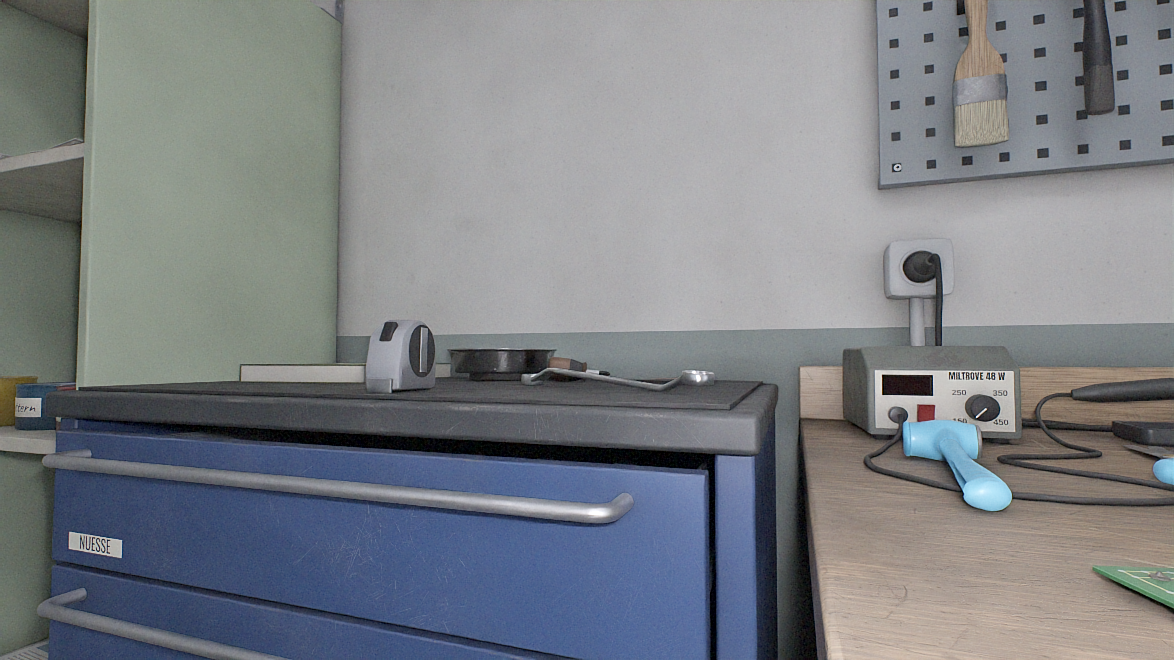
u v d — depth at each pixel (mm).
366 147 1047
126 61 721
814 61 791
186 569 494
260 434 754
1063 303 686
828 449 504
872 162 762
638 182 870
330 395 479
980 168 697
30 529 972
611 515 333
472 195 968
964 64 670
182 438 507
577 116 908
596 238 890
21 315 964
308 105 994
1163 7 643
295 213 965
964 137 666
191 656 488
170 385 621
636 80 877
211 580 484
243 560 472
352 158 1057
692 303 836
